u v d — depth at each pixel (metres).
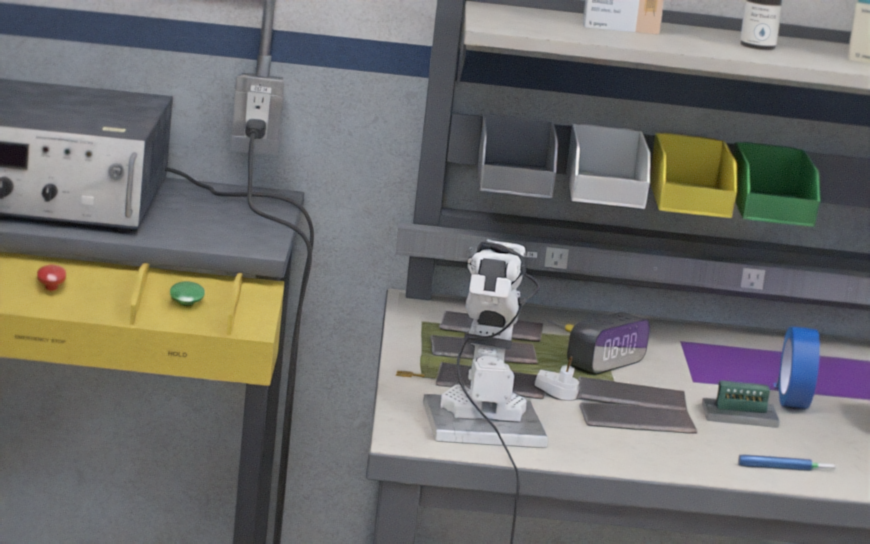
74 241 3.111
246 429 3.203
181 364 3.031
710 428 3.063
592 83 3.470
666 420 3.051
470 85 3.471
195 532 3.667
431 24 3.447
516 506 2.816
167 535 3.668
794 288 3.458
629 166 3.424
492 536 3.666
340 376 3.595
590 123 3.486
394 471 2.840
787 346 3.210
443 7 3.389
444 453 2.858
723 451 2.977
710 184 3.431
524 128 3.409
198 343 3.023
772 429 3.086
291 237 3.244
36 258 3.130
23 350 3.027
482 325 2.996
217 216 3.308
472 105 3.480
